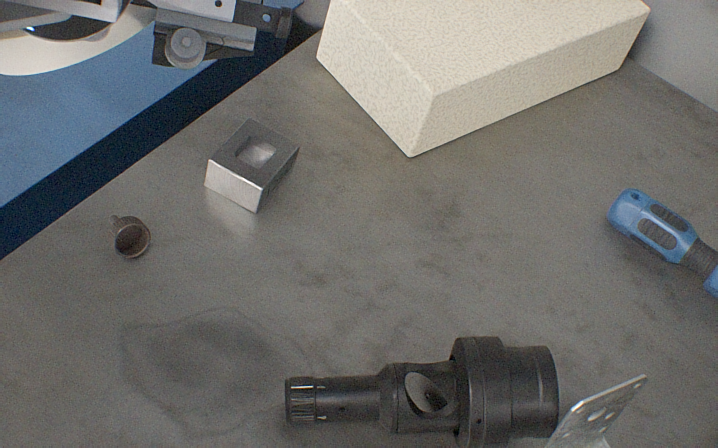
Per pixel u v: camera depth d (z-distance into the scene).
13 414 0.567
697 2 0.854
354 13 0.749
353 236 0.701
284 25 0.434
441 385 0.614
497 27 0.774
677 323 0.717
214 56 0.470
